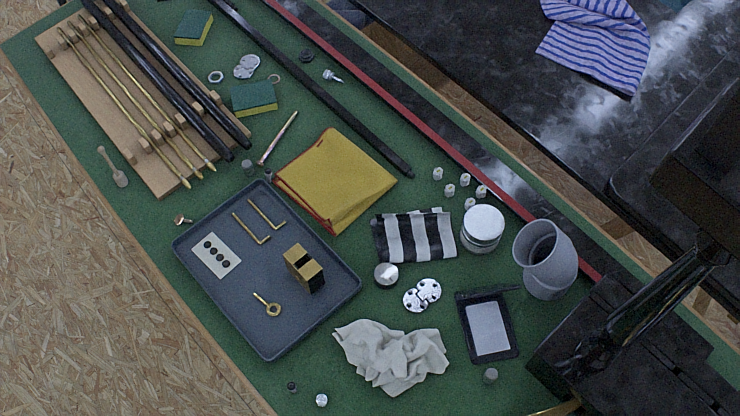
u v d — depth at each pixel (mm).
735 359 890
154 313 1715
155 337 1679
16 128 2032
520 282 952
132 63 1146
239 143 1037
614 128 1117
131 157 1012
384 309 926
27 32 1207
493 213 951
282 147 1067
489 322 917
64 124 1086
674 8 1293
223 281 938
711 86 1142
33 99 1119
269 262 956
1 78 2150
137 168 1026
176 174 1015
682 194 427
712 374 787
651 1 1302
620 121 1126
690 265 522
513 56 1199
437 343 893
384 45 1383
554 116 1127
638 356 801
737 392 773
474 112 2097
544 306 933
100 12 1188
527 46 1214
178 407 1584
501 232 935
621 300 841
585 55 1193
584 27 1237
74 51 1156
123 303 1726
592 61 1177
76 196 1900
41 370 1613
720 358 891
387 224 992
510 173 1026
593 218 1903
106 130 1065
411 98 1100
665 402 768
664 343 810
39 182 1923
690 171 408
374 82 1117
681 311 930
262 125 1090
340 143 1047
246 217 995
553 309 931
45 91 1125
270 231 983
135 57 1124
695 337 886
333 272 951
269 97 1092
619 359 799
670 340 812
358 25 1273
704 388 777
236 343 893
